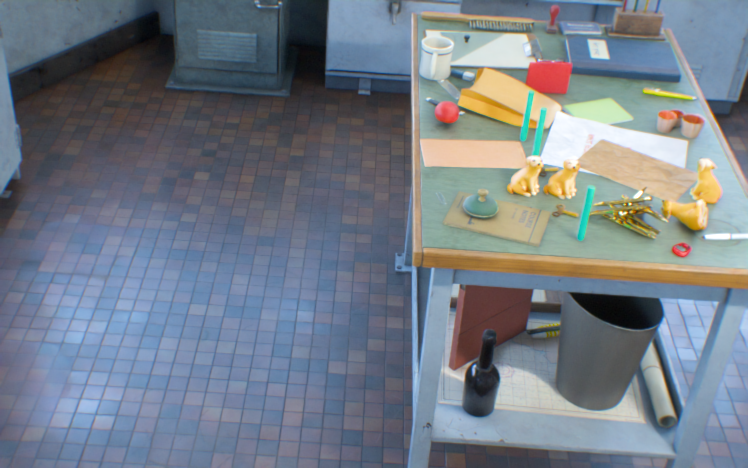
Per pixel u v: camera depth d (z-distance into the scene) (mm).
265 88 4414
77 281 3290
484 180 2291
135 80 4431
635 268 2063
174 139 4050
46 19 4231
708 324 3309
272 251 3485
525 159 2377
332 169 3941
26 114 4132
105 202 3663
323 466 2720
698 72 4322
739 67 4330
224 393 2919
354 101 4404
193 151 3985
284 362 3038
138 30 4678
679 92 2704
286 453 2749
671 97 2678
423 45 2644
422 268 2962
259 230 3581
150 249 3452
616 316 2565
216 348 3071
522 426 2470
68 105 4215
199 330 3132
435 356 2276
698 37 4240
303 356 3065
